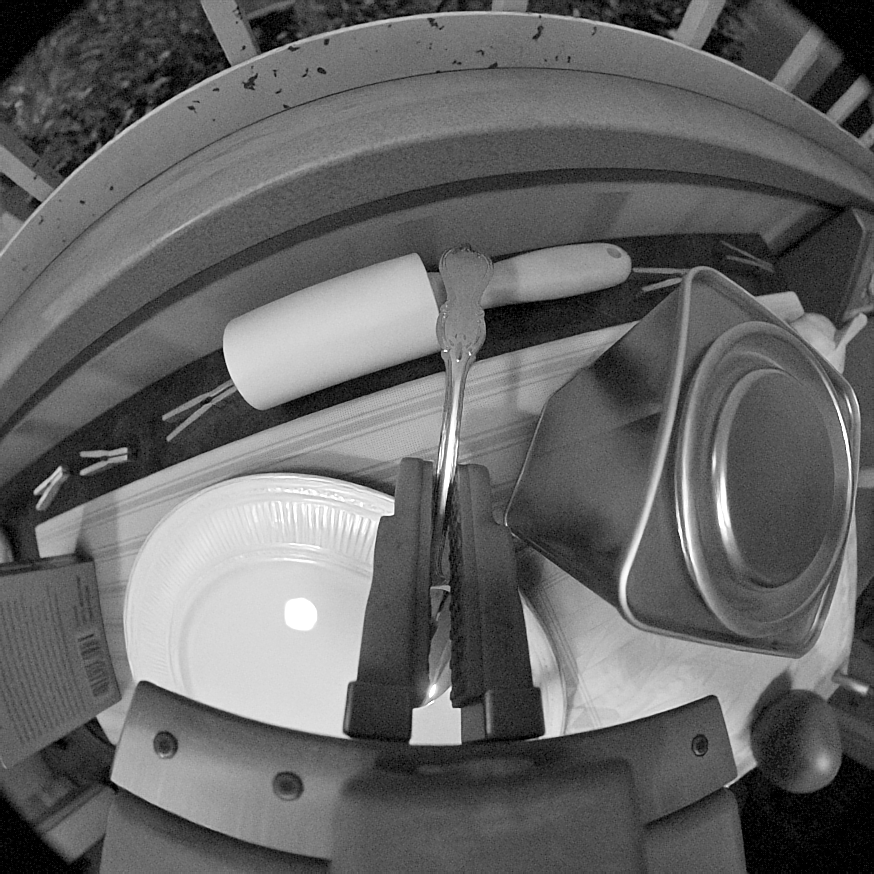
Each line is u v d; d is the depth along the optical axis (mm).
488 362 171
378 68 87
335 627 147
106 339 128
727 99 94
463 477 104
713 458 50
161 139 78
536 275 151
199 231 94
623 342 85
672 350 56
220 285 139
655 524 51
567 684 147
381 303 135
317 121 92
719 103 97
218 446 181
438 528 110
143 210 90
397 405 169
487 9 1461
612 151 105
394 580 73
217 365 188
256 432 182
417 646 62
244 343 134
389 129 90
